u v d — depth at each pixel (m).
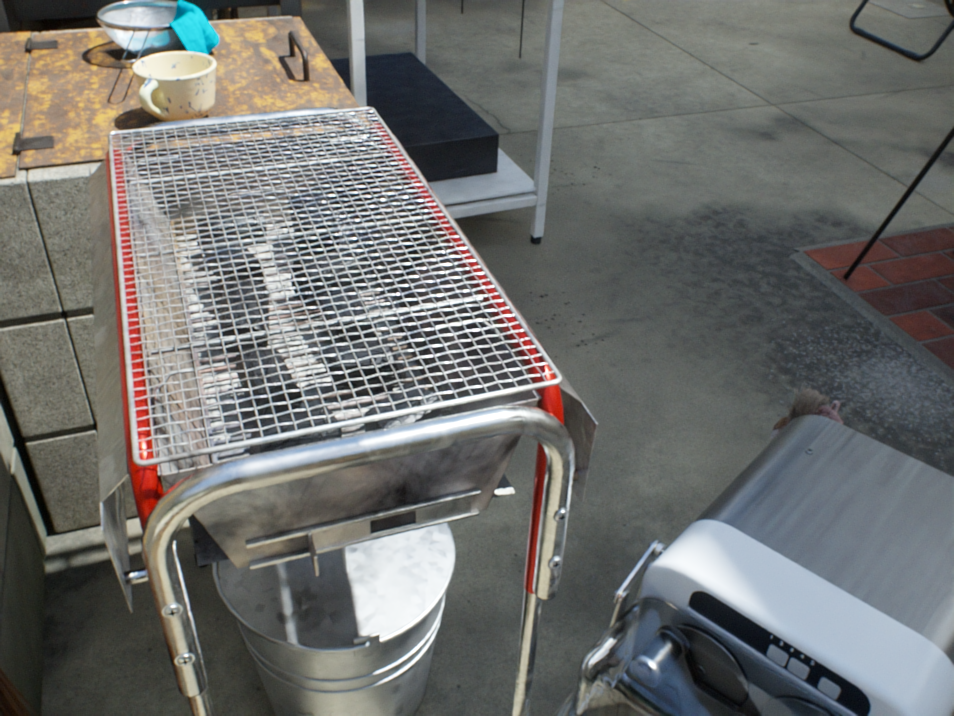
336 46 3.451
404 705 1.144
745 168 2.665
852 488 0.904
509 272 2.140
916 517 0.875
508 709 1.217
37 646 1.230
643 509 1.527
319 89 1.381
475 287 0.780
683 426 1.705
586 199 2.465
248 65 1.458
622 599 0.850
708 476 1.597
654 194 2.504
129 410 0.617
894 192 2.565
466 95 3.074
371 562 1.061
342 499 0.667
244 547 0.661
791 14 4.017
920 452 1.667
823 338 1.959
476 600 1.362
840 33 3.806
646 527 1.493
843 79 3.334
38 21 2.704
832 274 2.161
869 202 2.508
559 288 2.089
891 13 4.084
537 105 3.021
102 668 1.247
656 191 2.520
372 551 1.074
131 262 0.774
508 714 1.211
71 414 1.320
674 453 1.643
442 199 2.105
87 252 1.190
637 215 2.398
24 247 1.158
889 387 1.824
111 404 0.668
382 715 1.120
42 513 1.428
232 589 1.037
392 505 0.688
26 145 1.177
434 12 3.861
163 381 0.644
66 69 1.416
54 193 1.132
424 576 1.058
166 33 1.466
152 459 0.578
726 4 4.116
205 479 0.573
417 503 0.693
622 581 1.400
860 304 2.064
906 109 3.104
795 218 2.414
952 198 2.546
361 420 0.616
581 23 3.801
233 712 1.200
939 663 0.748
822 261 2.207
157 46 1.438
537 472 0.713
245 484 0.579
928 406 1.779
